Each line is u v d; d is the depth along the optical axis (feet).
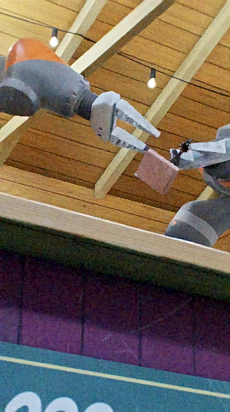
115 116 6.864
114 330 5.058
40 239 4.733
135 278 5.233
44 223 4.605
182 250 5.030
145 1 10.958
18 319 4.761
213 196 15.638
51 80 6.917
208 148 6.908
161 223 15.667
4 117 13.821
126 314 5.137
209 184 8.961
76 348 4.889
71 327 4.916
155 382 5.036
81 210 14.856
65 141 14.396
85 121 14.194
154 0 10.782
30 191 14.450
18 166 14.561
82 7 12.752
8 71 6.973
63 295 4.957
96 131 7.147
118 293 5.156
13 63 6.958
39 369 4.681
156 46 13.472
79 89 6.926
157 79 13.905
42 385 4.660
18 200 4.569
